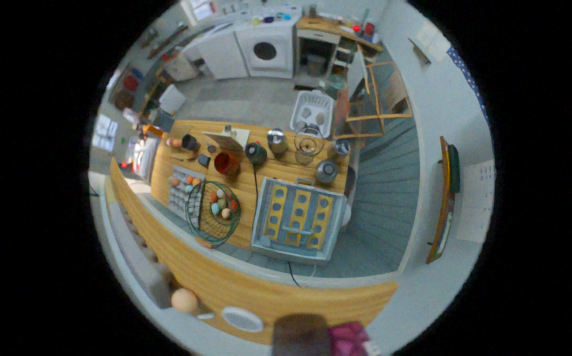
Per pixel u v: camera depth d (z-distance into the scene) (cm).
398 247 46.8
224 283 10.5
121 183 12.2
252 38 85.1
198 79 168.0
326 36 80.7
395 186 66.1
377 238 69.8
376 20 47.5
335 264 53.4
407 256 36.7
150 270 5.8
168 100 124.2
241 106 154.7
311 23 70.3
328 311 9.8
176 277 10.1
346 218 111.7
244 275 12.2
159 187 56.1
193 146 52.4
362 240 87.2
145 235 10.8
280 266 46.0
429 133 37.8
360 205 108.9
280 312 9.9
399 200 59.2
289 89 157.0
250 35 81.5
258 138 58.5
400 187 60.8
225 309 9.1
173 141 51.3
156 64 94.9
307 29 76.2
